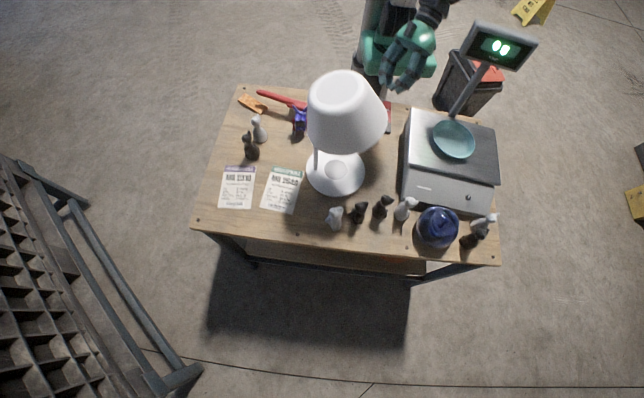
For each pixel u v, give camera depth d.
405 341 1.453
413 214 0.832
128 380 0.807
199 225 0.767
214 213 0.784
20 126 1.785
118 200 1.628
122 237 1.540
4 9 2.320
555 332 1.517
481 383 1.385
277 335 1.418
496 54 0.629
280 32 2.352
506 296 1.586
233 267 1.537
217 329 1.401
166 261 1.513
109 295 1.407
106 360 0.789
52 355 0.677
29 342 0.631
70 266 0.980
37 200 1.114
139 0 2.460
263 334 1.414
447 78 1.938
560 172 2.001
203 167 1.764
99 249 1.349
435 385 1.374
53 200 1.588
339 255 1.312
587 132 2.217
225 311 1.441
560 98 2.358
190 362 1.323
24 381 0.557
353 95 0.517
